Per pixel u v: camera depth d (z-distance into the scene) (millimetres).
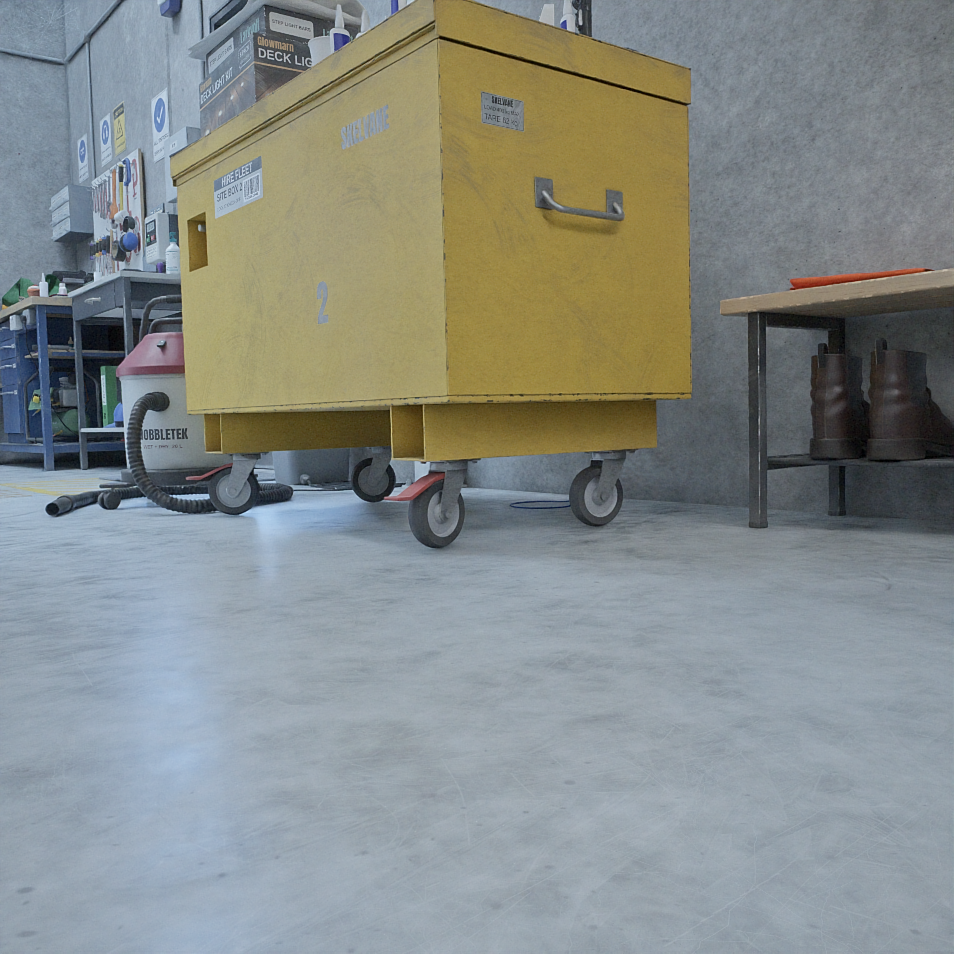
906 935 408
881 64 1882
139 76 5168
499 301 1549
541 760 626
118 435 5052
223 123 2136
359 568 1451
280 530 1985
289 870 482
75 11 6002
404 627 1034
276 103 1867
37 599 1262
